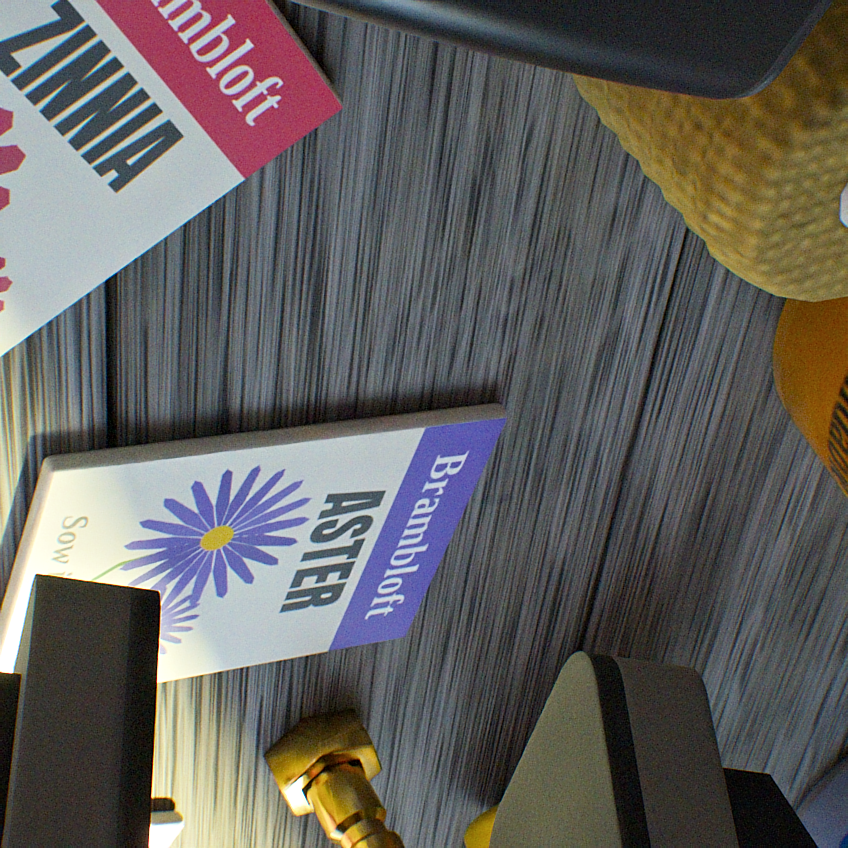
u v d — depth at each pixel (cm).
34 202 38.2
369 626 53.6
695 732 11.8
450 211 44.5
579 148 45.0
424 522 51.4
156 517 46.4
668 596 60.9
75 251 39.5
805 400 53.0
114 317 42.5
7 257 38.9
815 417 52.8
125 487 45.1
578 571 57.5
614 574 58.6
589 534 56.4
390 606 53.3
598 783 11.6
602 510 55.8
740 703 68.2
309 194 42.2
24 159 37.4
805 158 36.4
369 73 40.6
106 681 10.9
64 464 43.9
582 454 53.5
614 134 45.2
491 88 42.4
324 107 39.9
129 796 10.4
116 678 11.0
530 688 60.9
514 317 48.1
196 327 43.4
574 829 11.8
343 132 41.4
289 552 49.6
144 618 11.3
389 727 58.8
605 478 54.8
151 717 10.8
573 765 12.0
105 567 46.8
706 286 50.8
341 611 52.5
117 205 39.2
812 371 52.1
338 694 56.3
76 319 41.6
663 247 48.9
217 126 39.0
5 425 42.8
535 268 47.2
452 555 54.0
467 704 59.9
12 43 35.5
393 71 40.8
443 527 51.9
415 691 58.0
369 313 45.7
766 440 57.2
